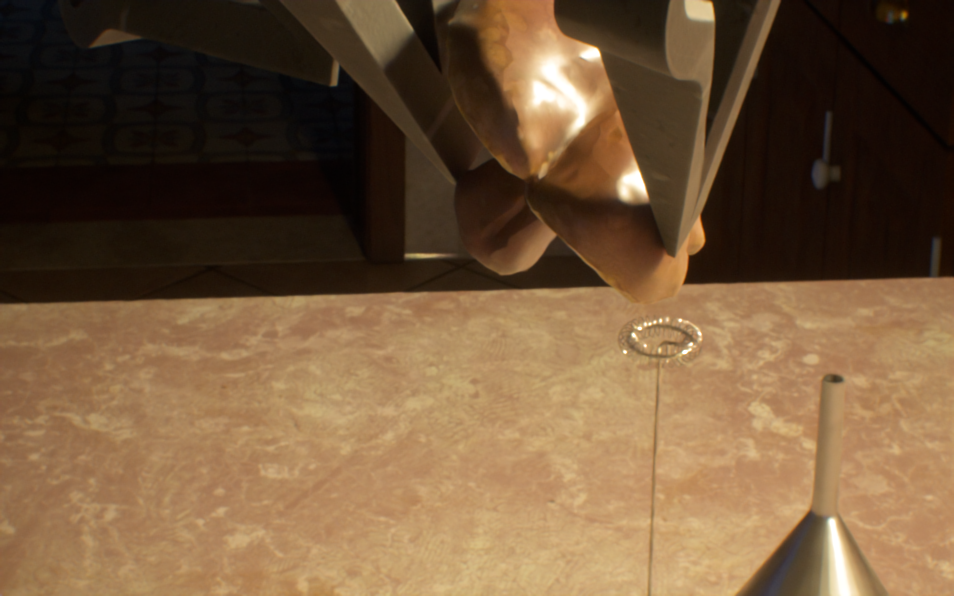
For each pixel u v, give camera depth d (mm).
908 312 1254
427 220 3909
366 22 362
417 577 964
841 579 861
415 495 1035
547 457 1075
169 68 4970
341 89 4855
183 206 4153
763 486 1052
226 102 4749
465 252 3938
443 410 1121
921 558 991
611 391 1146
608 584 963
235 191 4236
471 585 959
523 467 1064
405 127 381
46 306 1232
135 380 1145
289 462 1063
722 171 3115
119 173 4315
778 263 2815
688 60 303
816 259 2631
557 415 1118
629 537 1002
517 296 1262
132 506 1018
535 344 1200
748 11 335
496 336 1209
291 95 4806
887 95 2339
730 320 1237
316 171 4353
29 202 4154
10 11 5377
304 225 4076
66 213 4105
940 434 1109
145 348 1183
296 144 4502
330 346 1191
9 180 4263
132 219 4084
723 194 3117
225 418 1106
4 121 4594
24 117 4622
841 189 2519
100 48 5103
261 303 1244
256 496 1030
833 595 858
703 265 3251
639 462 1072
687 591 959
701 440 1096
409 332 1211
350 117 4674
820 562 862
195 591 949
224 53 410
